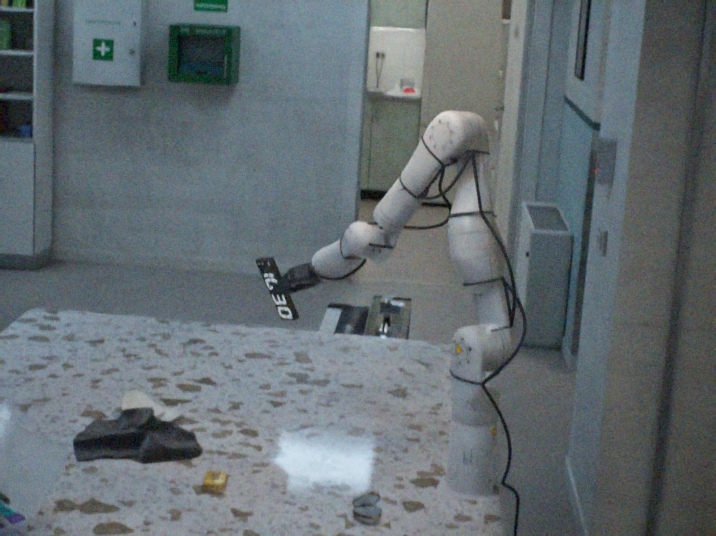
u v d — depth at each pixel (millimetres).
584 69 6564
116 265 8011
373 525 2317
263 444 2687
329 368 3226
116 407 2868
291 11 7622
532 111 7539
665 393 4052
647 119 3919
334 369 3220
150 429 2692
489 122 10386
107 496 2388
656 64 3885
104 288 7431
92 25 7622
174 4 7705
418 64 11035
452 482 2491
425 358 3350
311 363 3260
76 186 8004
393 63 11061
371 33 11037
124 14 7584
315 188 7808
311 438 2735
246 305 7206
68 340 3358
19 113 7933
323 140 7745
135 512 2324
